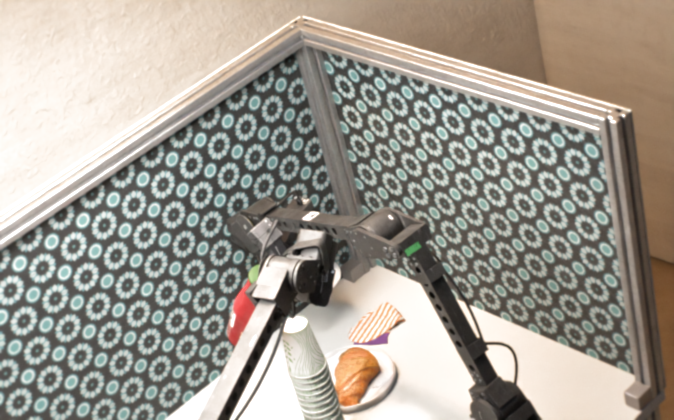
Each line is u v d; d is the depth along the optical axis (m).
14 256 2.840
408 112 3.090
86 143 3.288
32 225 2.798
